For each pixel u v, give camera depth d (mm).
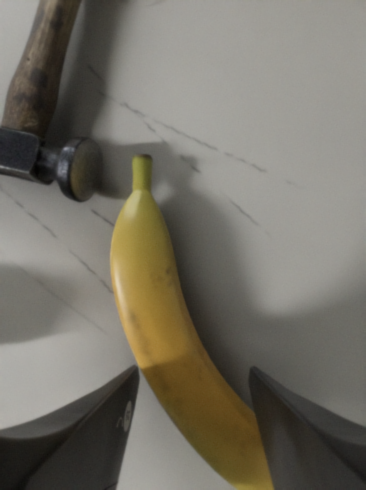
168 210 150
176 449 146
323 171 148
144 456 146
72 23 142
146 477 146
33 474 53
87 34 155
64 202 152
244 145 150
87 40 155
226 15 153
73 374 149
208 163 150
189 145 151
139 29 154
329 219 147
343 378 144
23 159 130
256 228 148
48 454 60
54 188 153
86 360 149
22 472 51
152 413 147
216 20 153
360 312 145
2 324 151
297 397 92
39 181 138
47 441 59
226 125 151
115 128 153
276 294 147
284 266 147
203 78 152
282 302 147
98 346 149
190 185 150
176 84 153
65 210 152
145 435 147
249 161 150
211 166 150
